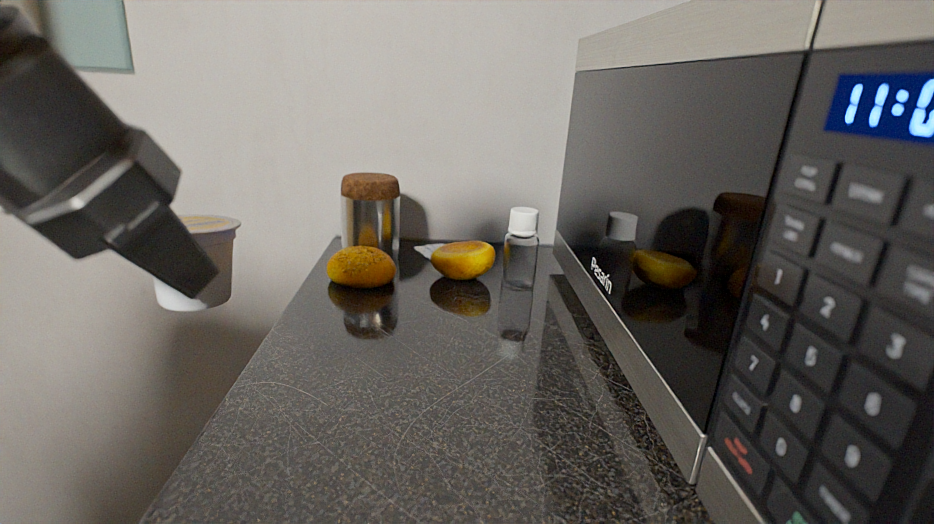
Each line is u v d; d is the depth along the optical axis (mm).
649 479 303
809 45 204
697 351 283
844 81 185
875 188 167
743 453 232
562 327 490
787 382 205
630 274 424
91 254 196
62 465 838
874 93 171
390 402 360
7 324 748
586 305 495
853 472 171
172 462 847
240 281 743
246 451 305
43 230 184
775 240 217
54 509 868
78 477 848
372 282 541
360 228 600
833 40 191
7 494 853
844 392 176
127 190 191
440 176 704
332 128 675
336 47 642
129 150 192
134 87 646
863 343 169
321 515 264
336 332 453
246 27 629
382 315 491
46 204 182
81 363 776
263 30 631
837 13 189
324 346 429
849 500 172
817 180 194
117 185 187
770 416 215
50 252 714
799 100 212
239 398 354
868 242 169
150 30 625
